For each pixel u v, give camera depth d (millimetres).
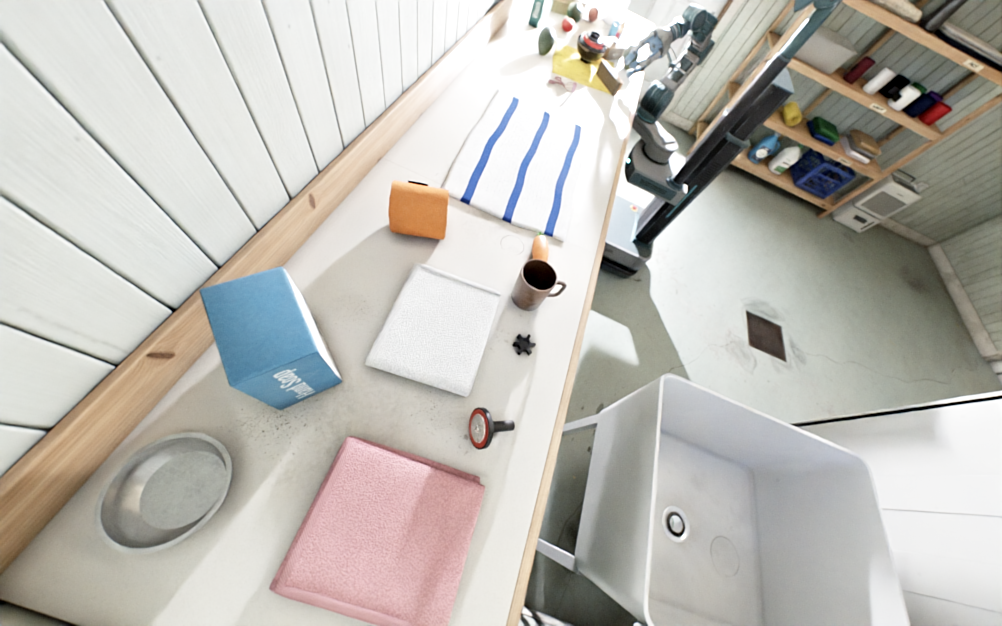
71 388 385
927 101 2292
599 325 1876
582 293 790
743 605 868
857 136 2661
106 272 372
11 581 378
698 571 878
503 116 1031
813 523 847
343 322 612
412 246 728
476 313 650
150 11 319
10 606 372
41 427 375
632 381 1761
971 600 643
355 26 583
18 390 340
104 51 301
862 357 2338
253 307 430
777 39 2424
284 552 448
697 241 2468
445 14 873
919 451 795
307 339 429
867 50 2406
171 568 414
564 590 1257
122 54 313
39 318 332
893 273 2991
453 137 932
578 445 1528
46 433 380
